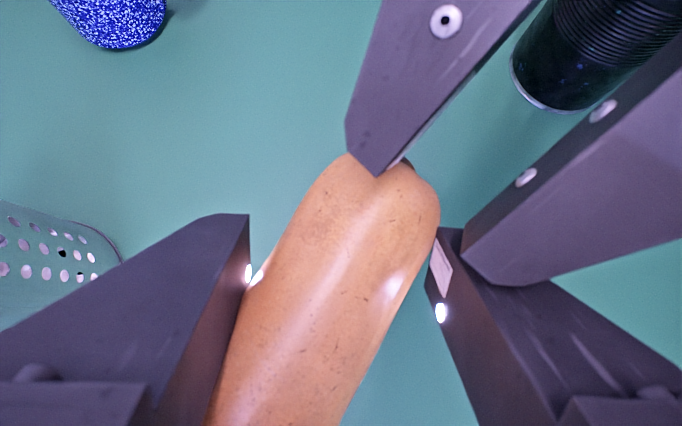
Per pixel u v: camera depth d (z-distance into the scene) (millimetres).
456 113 349
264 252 311
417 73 78
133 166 324
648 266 321
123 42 335
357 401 286
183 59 352
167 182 322
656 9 233
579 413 53
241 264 110
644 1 232
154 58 351
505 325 79
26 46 348
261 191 324
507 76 361
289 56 357
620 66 283
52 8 359
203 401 78
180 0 367
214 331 84
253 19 365
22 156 323
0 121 329
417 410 286
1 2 359
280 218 318
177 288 80
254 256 310
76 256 296
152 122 335
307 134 338
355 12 372
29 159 322
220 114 340
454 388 291
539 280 82
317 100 347
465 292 96
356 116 86
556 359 71
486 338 83
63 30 354
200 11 365
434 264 121
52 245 230
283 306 103
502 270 84
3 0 359
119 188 319
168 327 69
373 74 82
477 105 352
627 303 313
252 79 349
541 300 89
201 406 77
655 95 65
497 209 91
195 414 73
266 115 341
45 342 64
